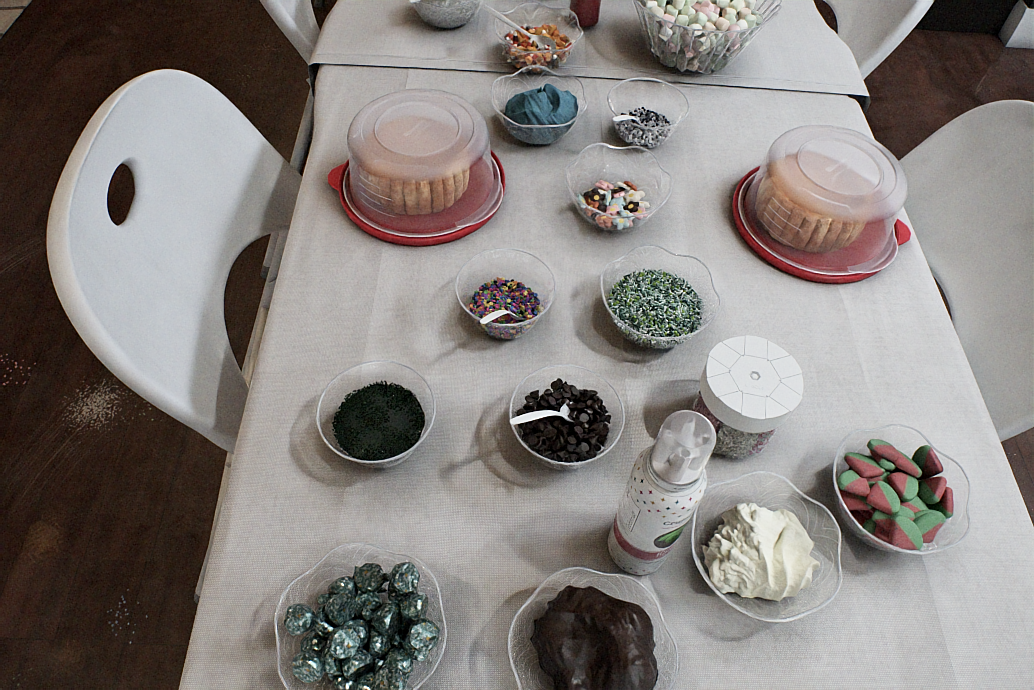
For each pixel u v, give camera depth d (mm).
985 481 710
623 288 792
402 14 1137
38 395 1569
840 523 680
